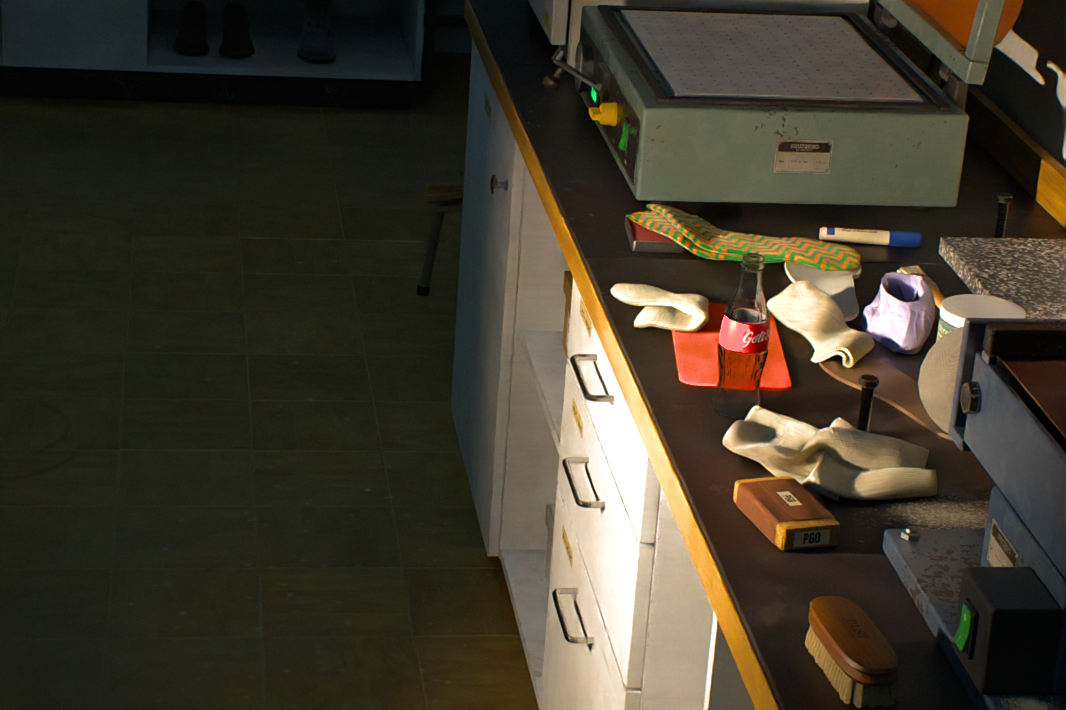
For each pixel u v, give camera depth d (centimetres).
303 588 402.8
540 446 388.5
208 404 471.3
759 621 212.3
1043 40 341.1
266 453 451.8
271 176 607.1
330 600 399.5
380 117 662.1
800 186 318.4
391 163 624.1
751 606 214.9
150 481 437.3
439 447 459.7
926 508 236.7
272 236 565.1
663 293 286.1
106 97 658.2
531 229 374.5
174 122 644.1
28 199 577.5
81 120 639.7
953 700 201.8
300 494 436.3
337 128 649.7
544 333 380.1
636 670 272.3
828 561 224.3
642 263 297.9
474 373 415.1
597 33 347.3
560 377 363.5
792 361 270.7
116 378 480.3
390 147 637.0
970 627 199.2
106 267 538.3
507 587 408.0
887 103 318.6
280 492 436.5
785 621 212.7
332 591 402.4
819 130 315.9
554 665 323.9
